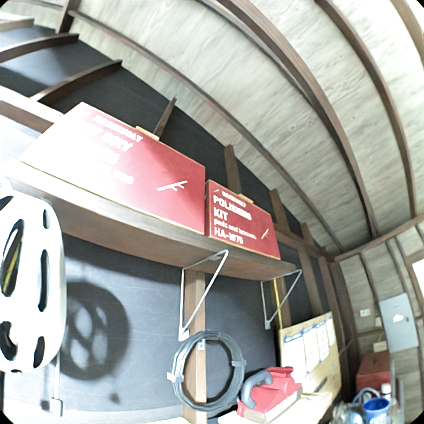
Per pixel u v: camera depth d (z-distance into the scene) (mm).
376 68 663
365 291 1620
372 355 972
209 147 1319
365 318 1461
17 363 76
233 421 285
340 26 607
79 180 277
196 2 736
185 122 1282
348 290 1819
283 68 909
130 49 1044
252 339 672
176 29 910
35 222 144
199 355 420
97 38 948
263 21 307
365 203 1037
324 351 832
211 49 1005
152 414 282
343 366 1007
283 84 1089
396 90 762
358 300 1646
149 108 1055
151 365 385
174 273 619
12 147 363
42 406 130
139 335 421
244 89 1192
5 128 349
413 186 1119
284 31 797
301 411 274
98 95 781
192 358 418
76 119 323
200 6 759
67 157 275
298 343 710
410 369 667
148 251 435
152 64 1140
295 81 949
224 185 1172
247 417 281
